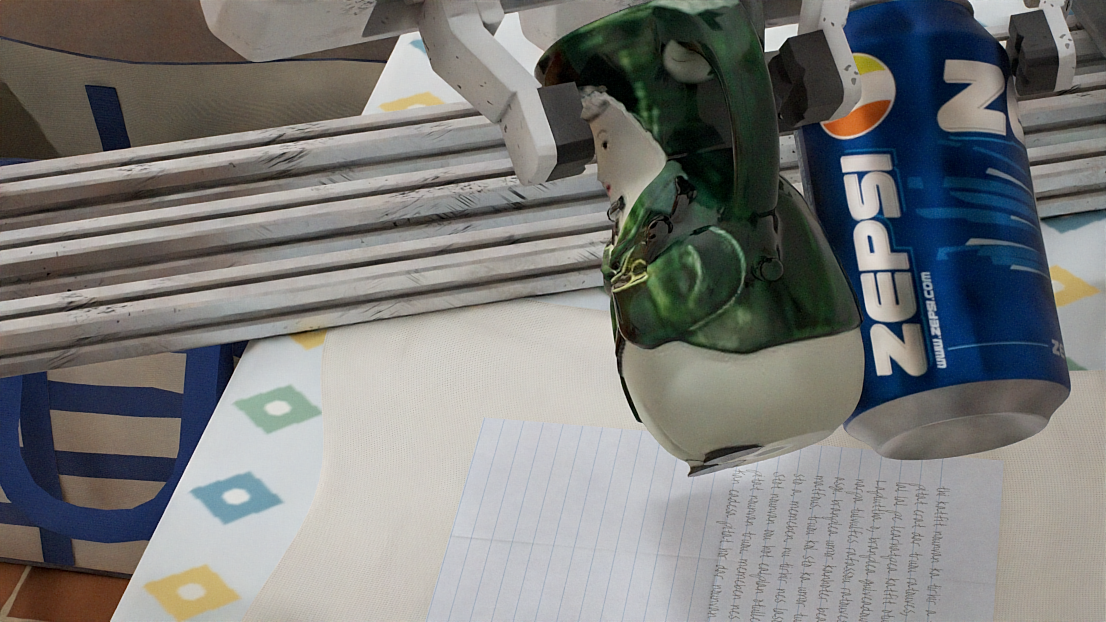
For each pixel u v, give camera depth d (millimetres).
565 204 1157
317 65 2291
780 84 738
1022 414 824
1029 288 828
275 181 1173
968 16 857
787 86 736
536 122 703
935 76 837
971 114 836
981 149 834
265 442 1059
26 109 2389
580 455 1048
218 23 707
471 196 1144
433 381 1083
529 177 709
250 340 1114
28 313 1090
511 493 1032
